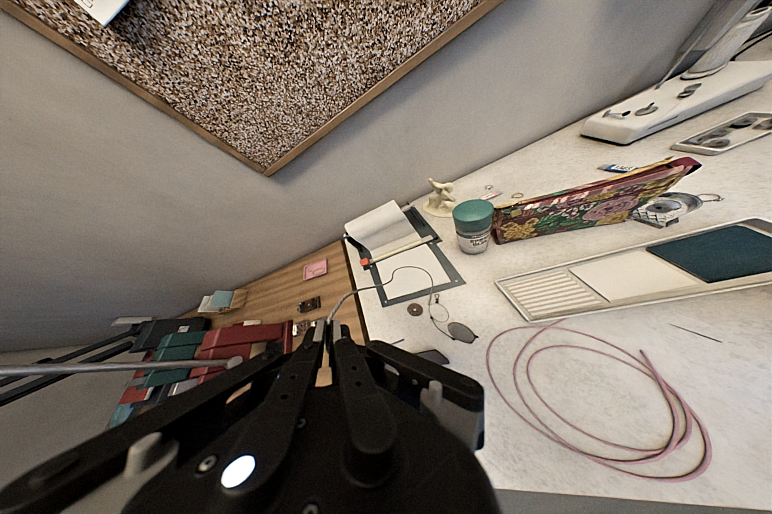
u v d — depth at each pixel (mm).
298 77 247
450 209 467
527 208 262
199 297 900
